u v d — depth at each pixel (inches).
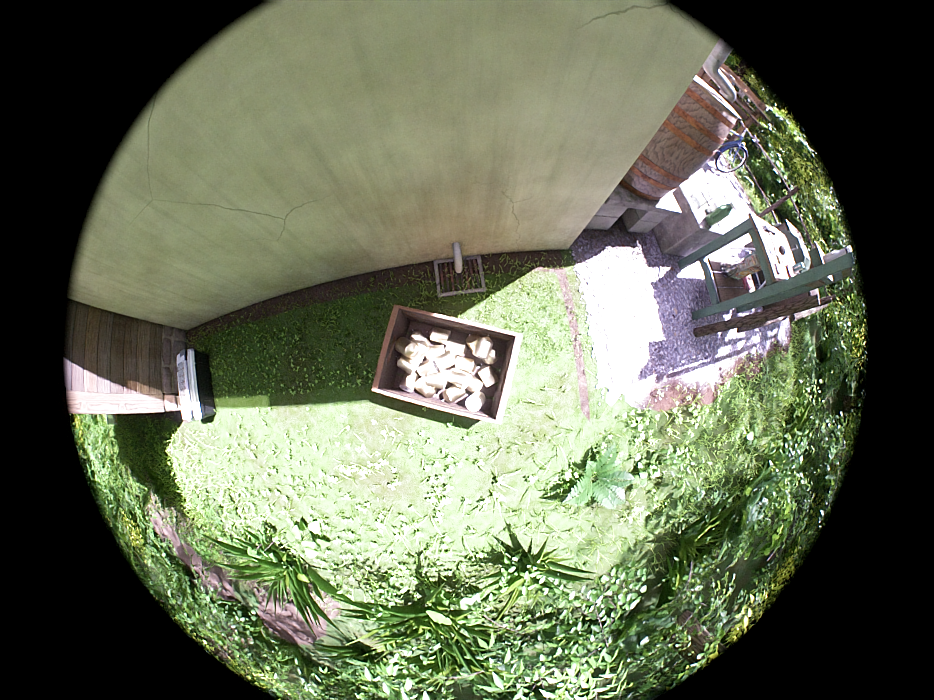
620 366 52.32
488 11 5.76
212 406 48.85
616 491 43.34
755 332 53.16
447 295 53.29
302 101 11.47
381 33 7.01
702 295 54.61
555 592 35.38
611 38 6.11
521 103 16.84
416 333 47.51
